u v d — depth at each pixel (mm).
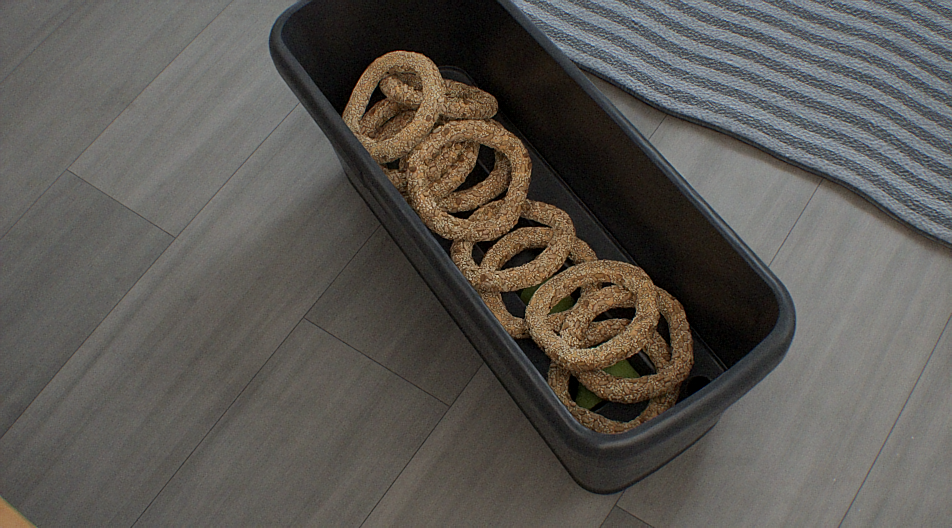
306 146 1269
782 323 869
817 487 1013
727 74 1259
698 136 1226
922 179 1164
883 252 1130
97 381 1141
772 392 1065
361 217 1213
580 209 1128
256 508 1055
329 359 1129
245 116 1301
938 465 1010
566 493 1035
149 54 1369
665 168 953
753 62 1264
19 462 1101
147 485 1076
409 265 1176
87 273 1210
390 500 1047
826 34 1276
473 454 1063
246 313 1165
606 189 1066
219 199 1243
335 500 1052
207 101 1319
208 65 1348
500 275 1047
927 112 1208
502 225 1088
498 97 1186
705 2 1316
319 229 1210
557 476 1044
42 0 1443
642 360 1042
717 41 1285
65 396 1135
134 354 1153
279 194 1239
